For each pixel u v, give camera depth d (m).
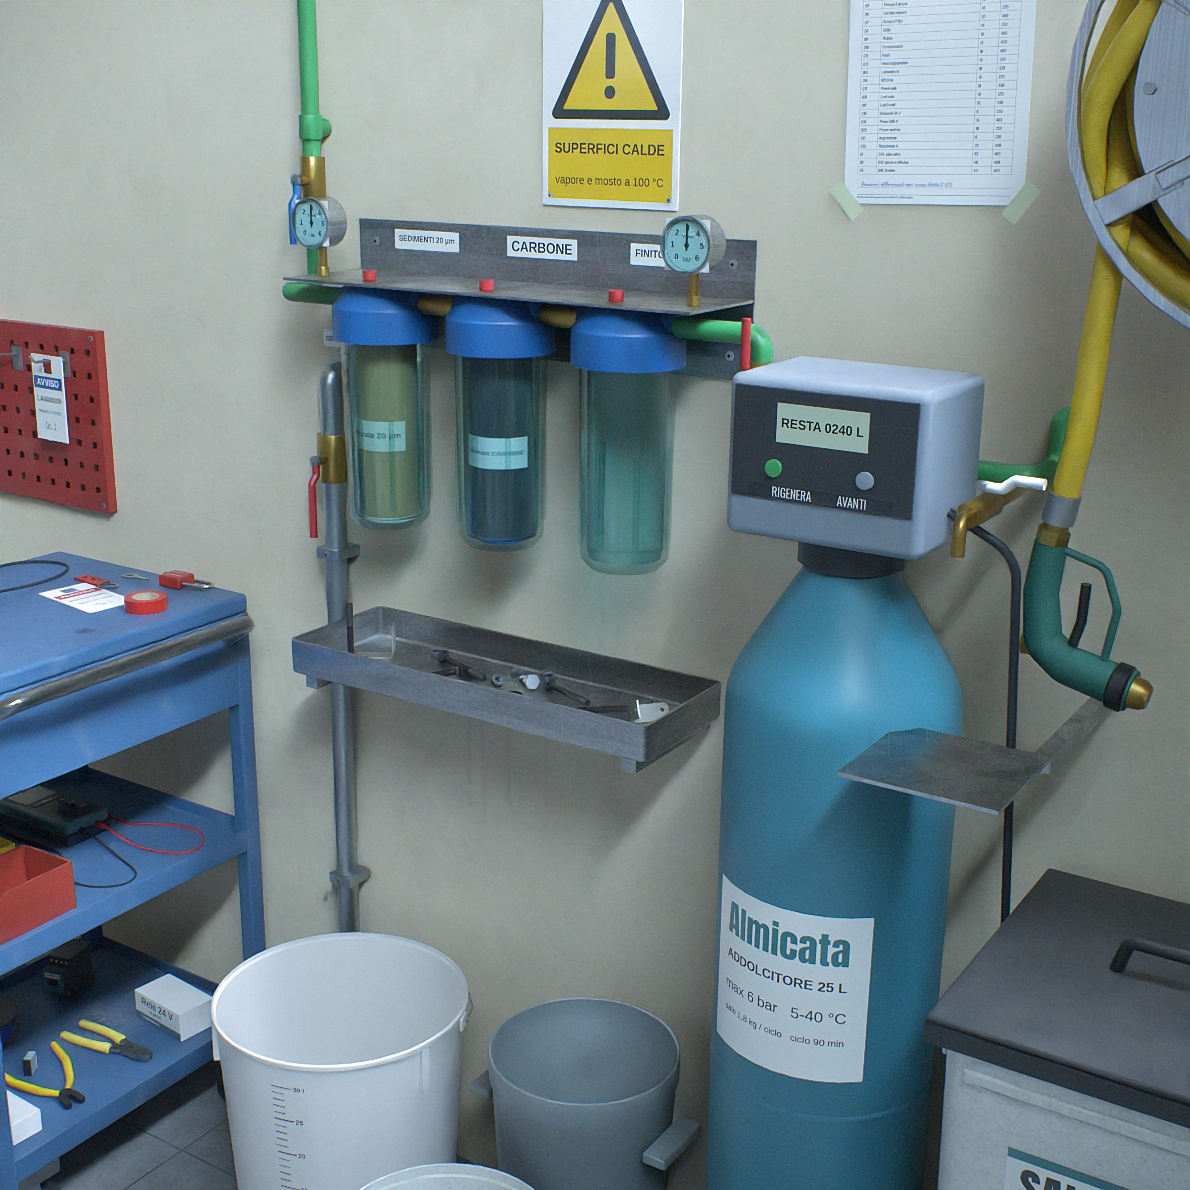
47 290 2.603
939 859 1.707
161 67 2.346
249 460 2.439
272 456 2.410
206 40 2.285
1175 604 1.716
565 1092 2.293
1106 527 1.737
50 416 2.587
